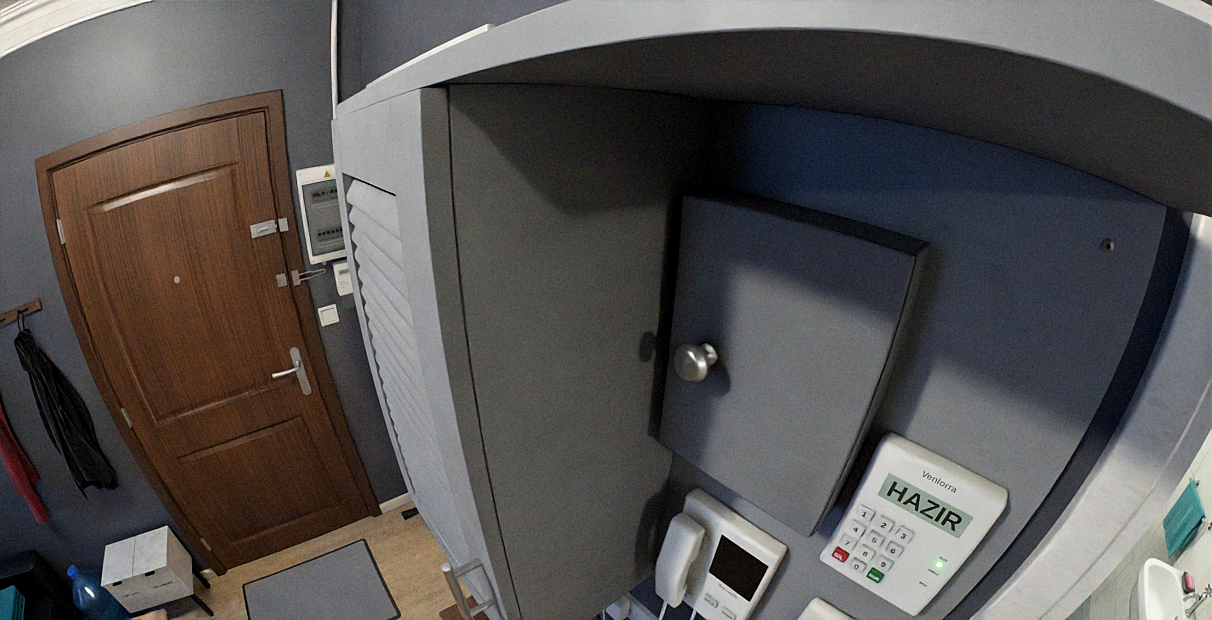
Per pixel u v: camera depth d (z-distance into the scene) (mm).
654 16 98
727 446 381
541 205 291
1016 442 224
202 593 1339
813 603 391
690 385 399
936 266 256
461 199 251
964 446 260
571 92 273
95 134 741
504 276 291
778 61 115
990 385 238
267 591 1491
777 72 139
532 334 324
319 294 1589
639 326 404
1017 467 223
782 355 315
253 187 1269
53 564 718
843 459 290
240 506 1533
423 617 1584
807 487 321
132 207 944
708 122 372
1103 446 171
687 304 377
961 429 260
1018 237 203
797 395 312
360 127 346
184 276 1169
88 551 905
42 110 525
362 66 1356
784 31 76
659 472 533
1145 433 134
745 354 342
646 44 111
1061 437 193
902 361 293
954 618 281
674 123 345
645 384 442
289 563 1683
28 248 624
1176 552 548
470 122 237
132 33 703
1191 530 480
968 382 252
